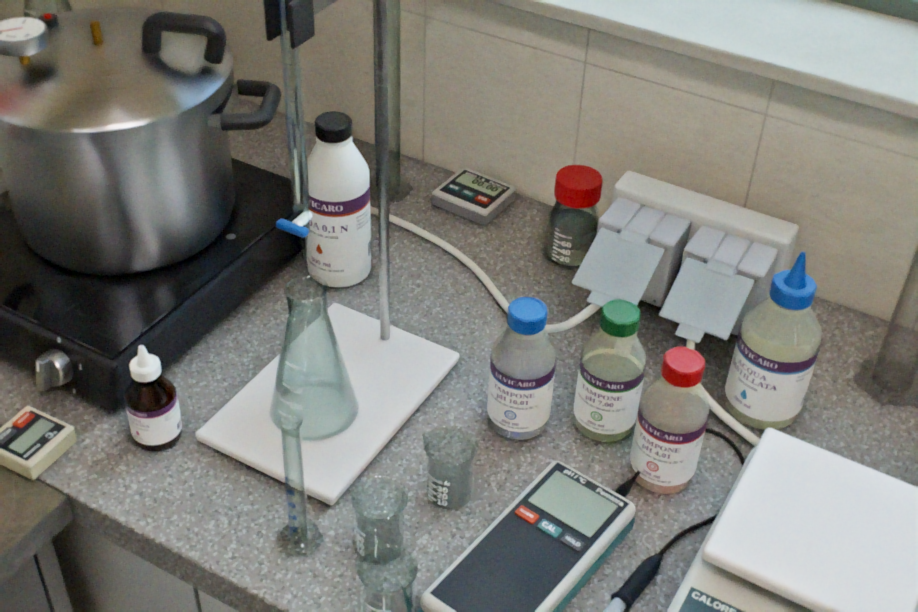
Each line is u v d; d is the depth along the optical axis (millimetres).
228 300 1160
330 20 1381
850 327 1200
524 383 1010
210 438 1031
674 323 1196
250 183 1257
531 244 1295
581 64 1236
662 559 960
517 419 1038
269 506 991
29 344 1081
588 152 1294
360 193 1159
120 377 1047
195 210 1121
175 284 1118
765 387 1043
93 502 988
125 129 1012
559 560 914
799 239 1217
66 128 1003
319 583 931
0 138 1064
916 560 842
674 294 1083
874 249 1179
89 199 1062
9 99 1025
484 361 1142
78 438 1045
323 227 1172
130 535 977
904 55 1120
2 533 960
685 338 1179
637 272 1102
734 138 1191
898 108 1059
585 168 1231
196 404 1083
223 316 1162
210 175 1122
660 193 1159
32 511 979
